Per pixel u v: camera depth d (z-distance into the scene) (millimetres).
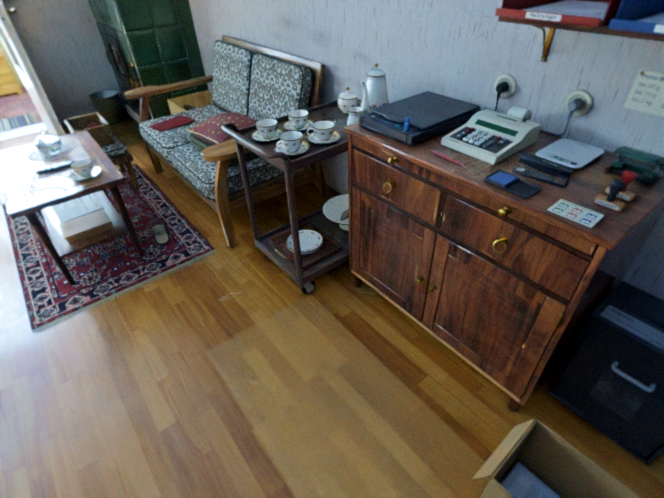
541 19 918
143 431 1406
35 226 1774
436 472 1268
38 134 3694
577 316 1106
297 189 2726
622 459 1280
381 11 1702
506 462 1056
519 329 1205
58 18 3396
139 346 1704
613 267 1087
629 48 1091
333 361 1612
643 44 1064
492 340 1319
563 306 1045
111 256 2196
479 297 1283
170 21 3135
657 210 1091
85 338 1749
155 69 3233
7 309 1906
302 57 2200
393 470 1276
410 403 1457
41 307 1901
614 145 1217
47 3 3308
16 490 1266
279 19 2302
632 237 1042
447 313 1448
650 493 1201
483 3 1351
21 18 3253
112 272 2088
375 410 1440
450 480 1248
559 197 1019
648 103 1107
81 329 1791
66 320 1837
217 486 1256
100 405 1491
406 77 1744
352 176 1555
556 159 1147
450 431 1370
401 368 1575
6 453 1360
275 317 1810
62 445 1376
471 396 1471
